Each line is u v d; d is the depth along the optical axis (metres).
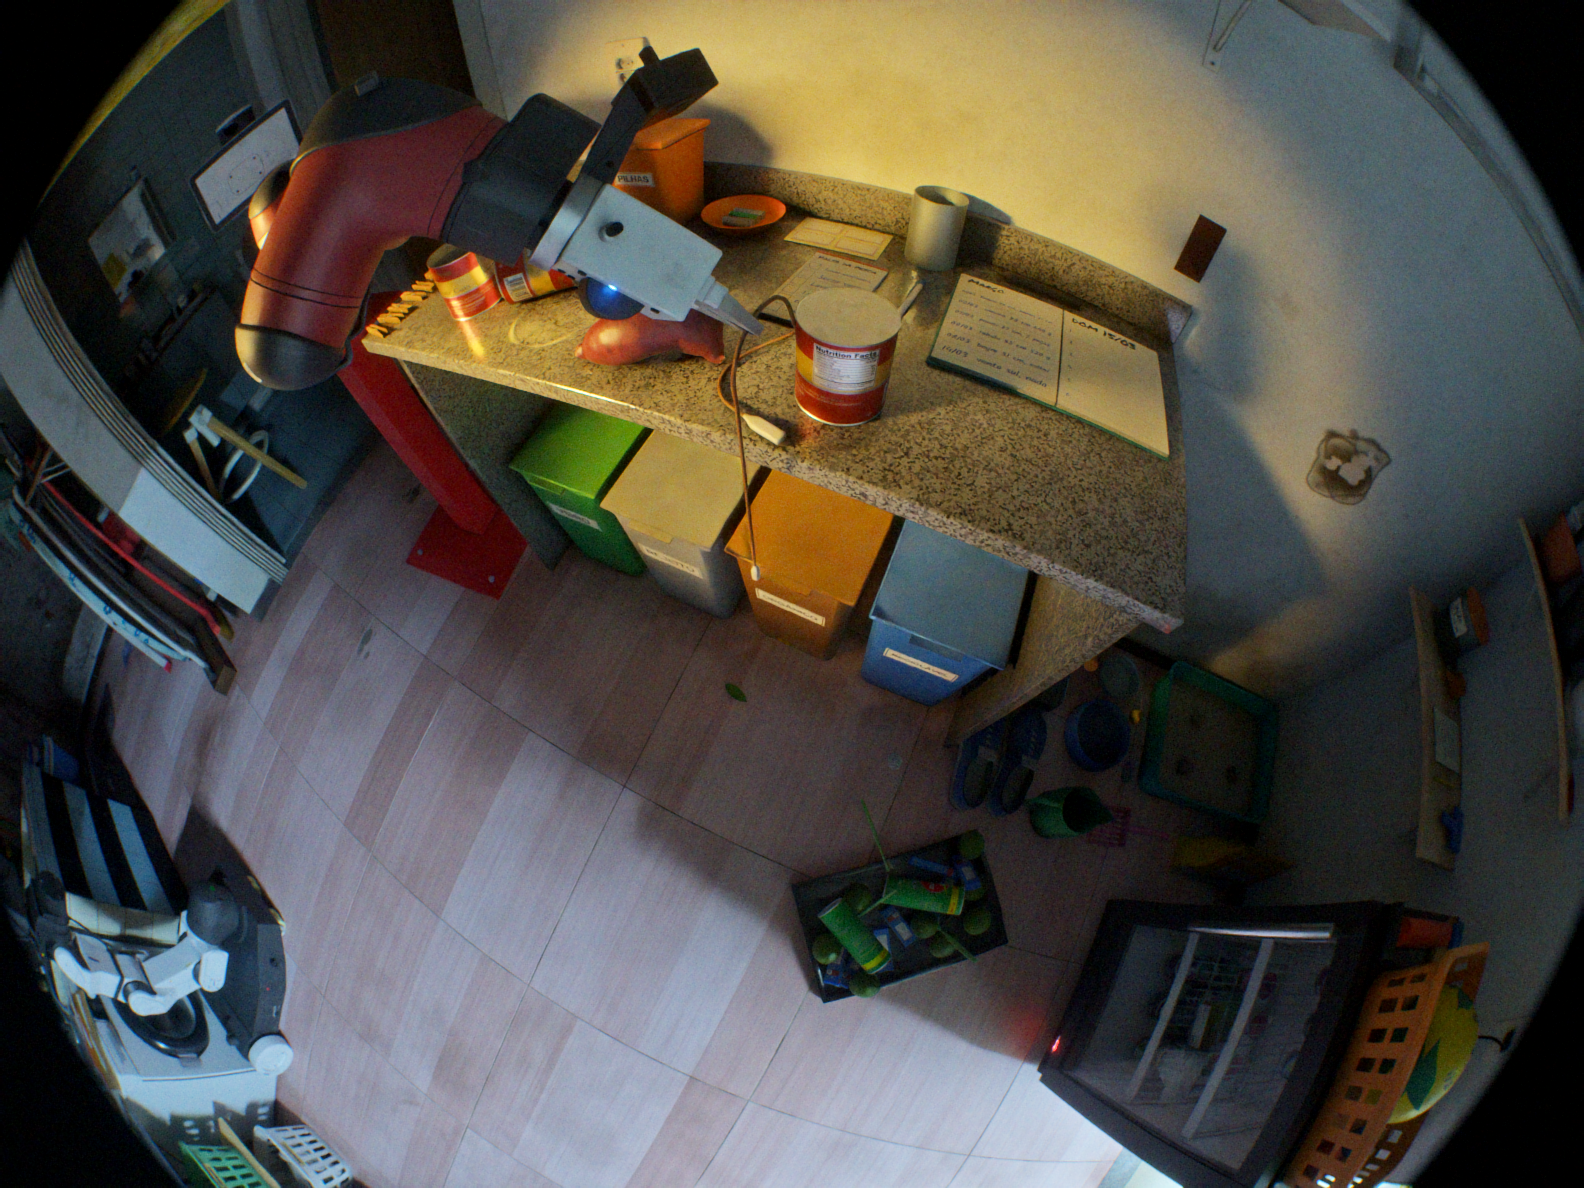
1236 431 0.665
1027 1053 0.900
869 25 0.404
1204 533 0.880
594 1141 0.776
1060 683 1.253
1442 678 0.471
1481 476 0.319
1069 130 0.435
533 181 0.205
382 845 1.082
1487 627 0.378
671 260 0.276
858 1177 0.754
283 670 1.277
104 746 0.978
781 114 0.570
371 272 0.206
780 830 1.167
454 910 1.031
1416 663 0.626
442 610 1.388
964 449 0.494
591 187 0.233
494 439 1.025
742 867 1.128
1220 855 0.916
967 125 0.494
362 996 0.867
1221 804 1.097
